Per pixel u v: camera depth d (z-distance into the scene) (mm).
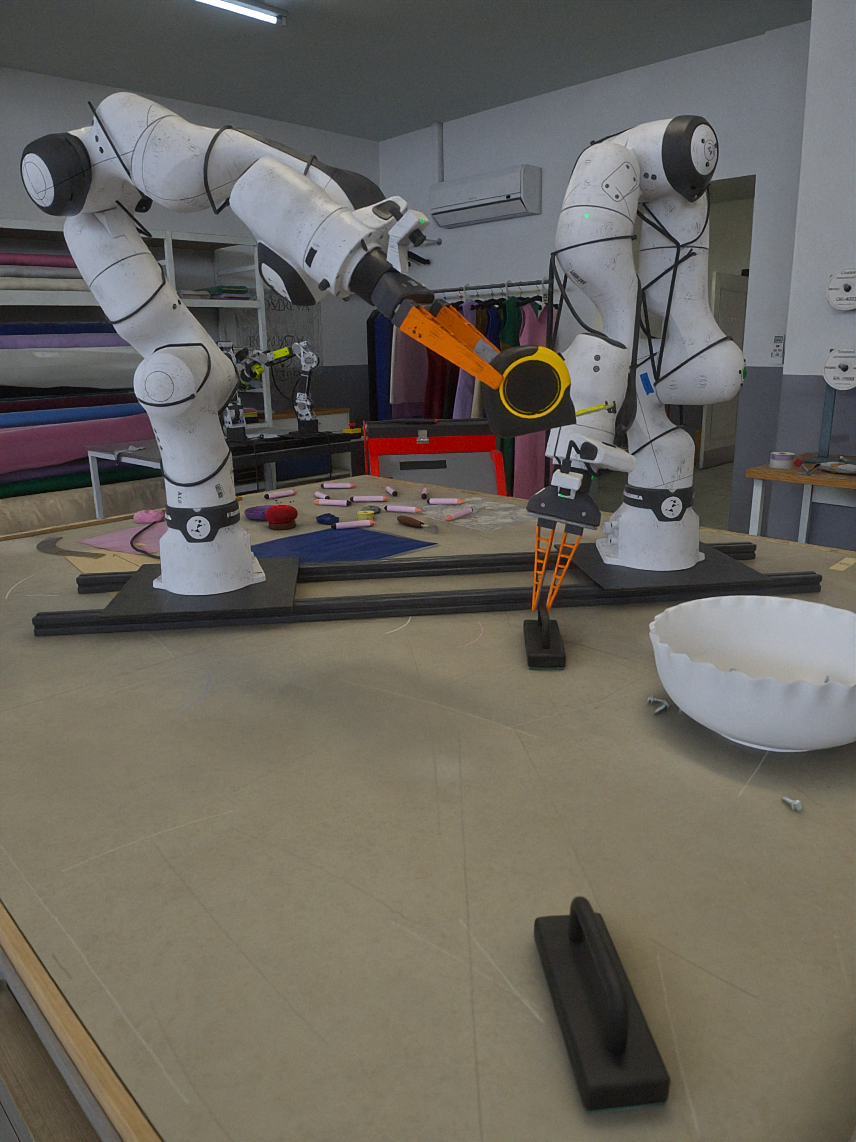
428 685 976
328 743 836
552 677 992
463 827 684
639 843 655
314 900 594
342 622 1207
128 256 1120
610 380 1018
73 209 1038
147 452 3733
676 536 1314
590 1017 455
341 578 1423
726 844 650
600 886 603
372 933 559
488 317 4862
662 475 1288
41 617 1160
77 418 4191
